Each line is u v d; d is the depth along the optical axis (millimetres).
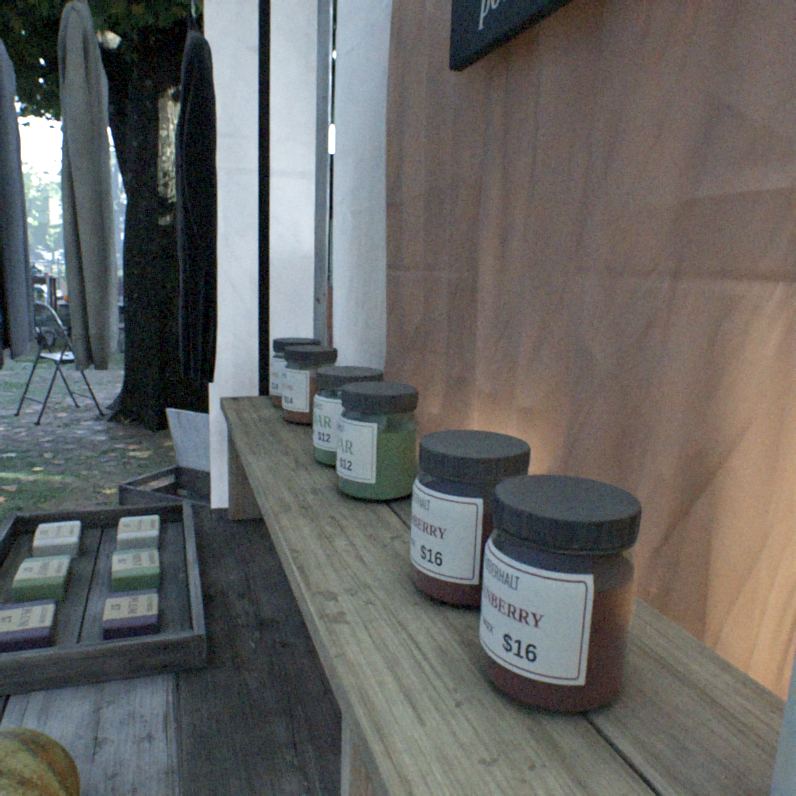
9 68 1407
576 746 310
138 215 4814
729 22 489
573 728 323
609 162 624
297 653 737
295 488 663
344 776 393
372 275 1528
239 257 1834
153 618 727
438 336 1059
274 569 940
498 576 335
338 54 1725
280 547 540
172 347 4951
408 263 1156
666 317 573
